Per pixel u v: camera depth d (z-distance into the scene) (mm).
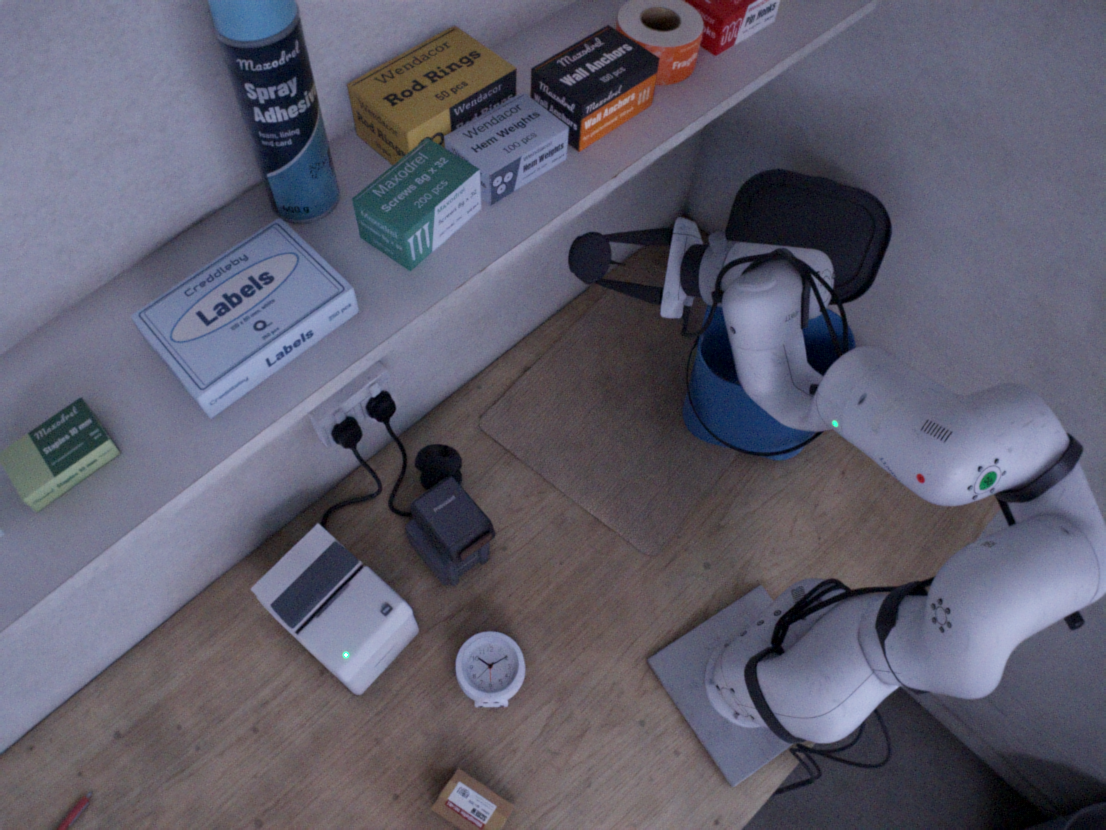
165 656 1142
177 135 670
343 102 783
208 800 1052
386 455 1308
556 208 771
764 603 1203
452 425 1338
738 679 841
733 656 862
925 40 995
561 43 889
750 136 1324
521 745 1107
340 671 1034
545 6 897
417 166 724
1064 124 926
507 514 1268
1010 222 1065
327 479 1254
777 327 830
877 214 1140
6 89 534
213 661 1142
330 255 736
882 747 1967
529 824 1058
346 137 808
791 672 764
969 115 1015
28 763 1057
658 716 1131
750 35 910
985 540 641
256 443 654
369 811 1057
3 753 1061
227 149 719
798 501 1295
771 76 896
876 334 1388
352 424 1100
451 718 1121
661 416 1355
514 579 1220
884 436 678
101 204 659
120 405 656
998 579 601
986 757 1929
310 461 1183
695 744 1114
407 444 1319
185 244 738
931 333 1293
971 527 1282
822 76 1148
